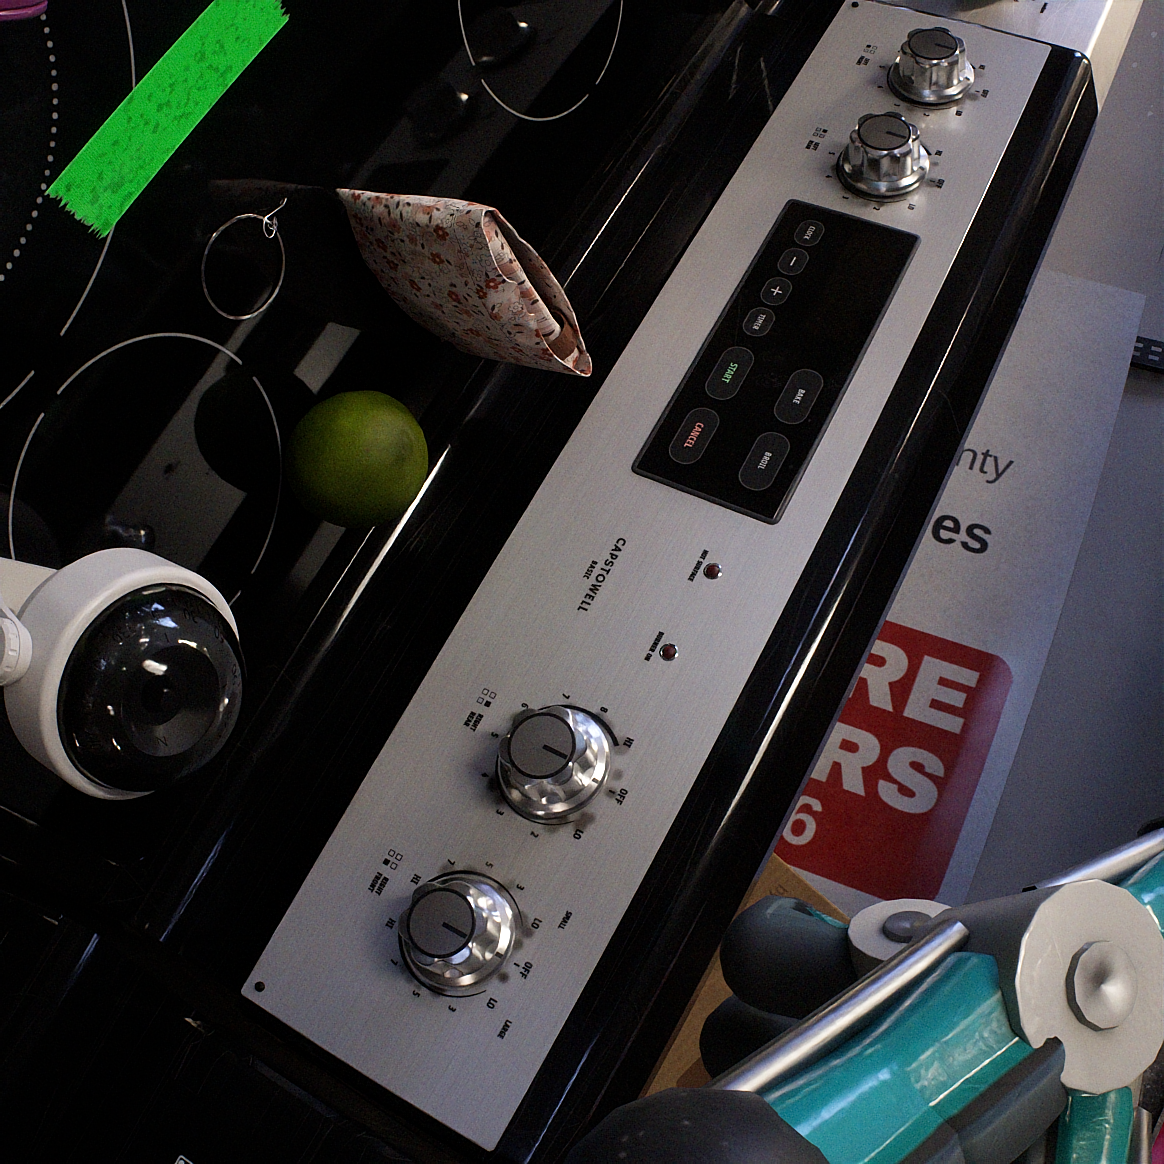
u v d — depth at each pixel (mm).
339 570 663
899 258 653
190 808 617
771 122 719
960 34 726
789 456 612
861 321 639
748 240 680
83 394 492
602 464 633
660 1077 859
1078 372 1417
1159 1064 679
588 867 543
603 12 702
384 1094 516
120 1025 543
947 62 677
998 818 1228
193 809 619
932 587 1339
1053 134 678
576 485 631
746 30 818
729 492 610
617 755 563
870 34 740
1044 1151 59
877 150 654
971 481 1385
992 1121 50
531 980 525
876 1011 56
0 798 512
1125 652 1263
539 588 609
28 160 433
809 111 718
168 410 534
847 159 682
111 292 488
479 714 585
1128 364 1406
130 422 518
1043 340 1448
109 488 519
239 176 524
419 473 585
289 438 585
